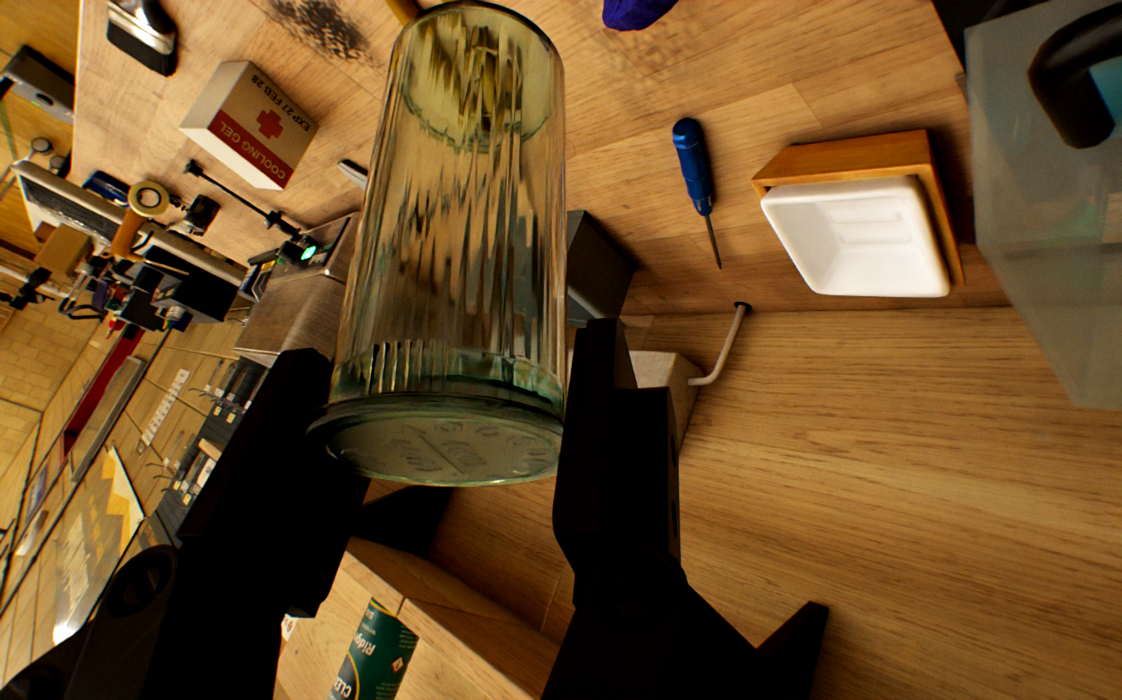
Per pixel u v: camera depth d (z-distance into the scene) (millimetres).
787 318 596
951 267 381
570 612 619
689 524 568
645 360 635
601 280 588
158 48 543
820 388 537
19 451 12198
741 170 428
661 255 589
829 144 365
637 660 66
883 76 316
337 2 420
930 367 479
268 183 579
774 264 528
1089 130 128
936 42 289
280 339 715
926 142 324
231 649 98
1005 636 375
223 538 93
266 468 101
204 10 489
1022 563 385
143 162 925
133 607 90
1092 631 349
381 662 622
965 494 424
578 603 72
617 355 98
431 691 709
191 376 2794
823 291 440
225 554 94
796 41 316
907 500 448
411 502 827
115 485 2847
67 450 5427
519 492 760
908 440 466
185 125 531
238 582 96
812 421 528
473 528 792
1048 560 377
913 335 500
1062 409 407
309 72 517
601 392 90
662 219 527
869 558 448
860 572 448
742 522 531
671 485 91
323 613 961
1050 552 378
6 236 11219
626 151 456
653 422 94
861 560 451
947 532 421
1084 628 352
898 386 490
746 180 436
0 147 4972
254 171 563
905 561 431
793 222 391
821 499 492
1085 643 349
